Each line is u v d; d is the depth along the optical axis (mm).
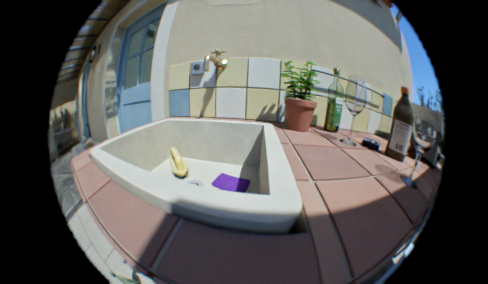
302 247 69
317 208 110
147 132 370
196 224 90
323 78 492
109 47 472
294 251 66
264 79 533
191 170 451
